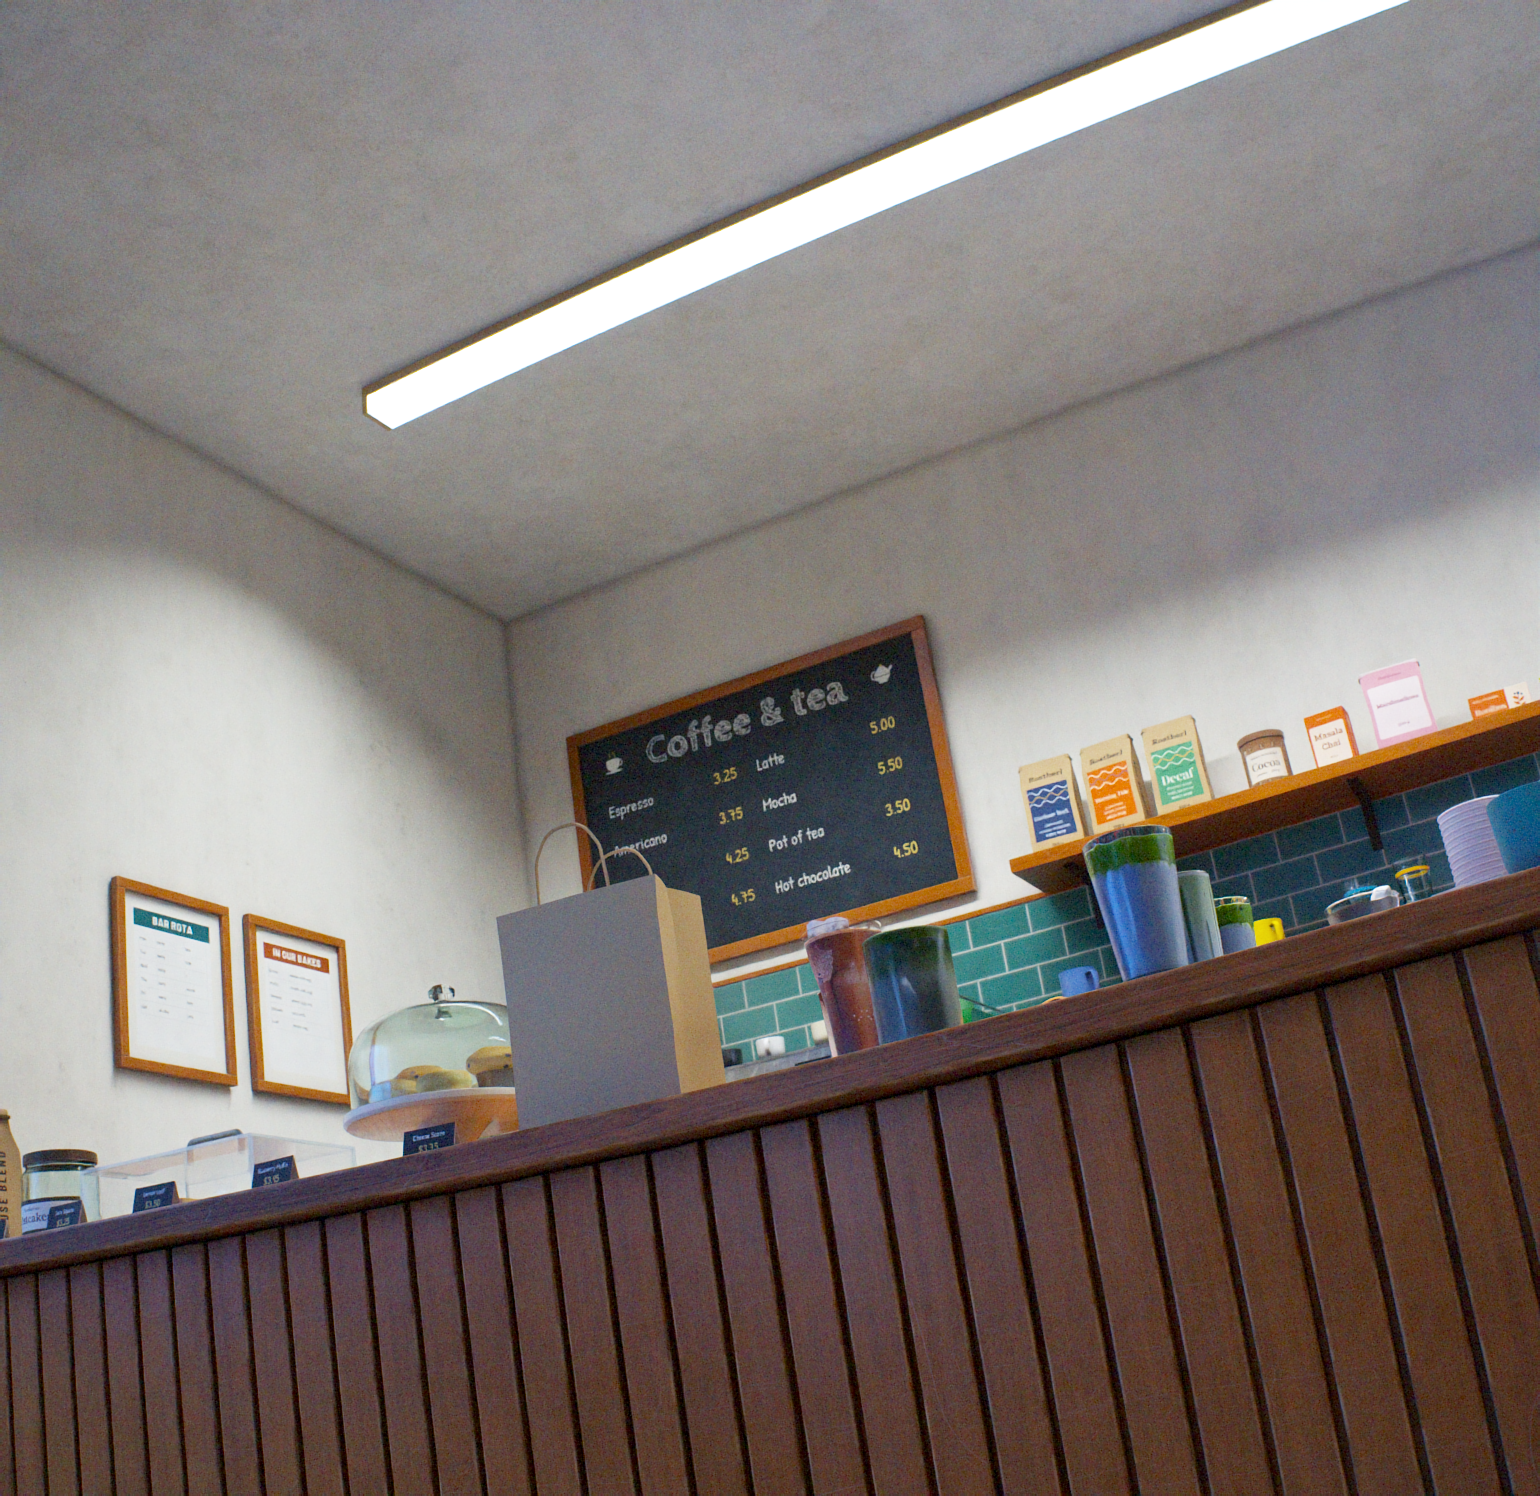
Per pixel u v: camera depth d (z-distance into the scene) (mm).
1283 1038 1480
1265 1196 1448
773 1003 4258
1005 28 3051
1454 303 3944
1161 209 3621
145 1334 1974
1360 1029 1451
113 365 3567
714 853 4443
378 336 3644
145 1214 1964
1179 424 4194
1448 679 3721
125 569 3594
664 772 4580
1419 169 3583
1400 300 4010
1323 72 3257
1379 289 4007
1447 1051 1411
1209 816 3654
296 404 3825
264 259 3341
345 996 3816
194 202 3147
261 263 3351
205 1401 1906
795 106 3178
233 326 3522
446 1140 1897
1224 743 3925
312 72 2893
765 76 3090
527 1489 1688
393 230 3330
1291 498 4008
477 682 4770
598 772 4677
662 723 4626
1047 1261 1519
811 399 4144
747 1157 1683
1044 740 4133
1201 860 3865
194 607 3770
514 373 3857
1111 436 4271
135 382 3638
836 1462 1553
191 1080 3321
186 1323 1949
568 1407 1694
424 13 2812
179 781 3564
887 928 4185
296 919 3778
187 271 3330
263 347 3608
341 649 4236
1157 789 3814
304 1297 1881
